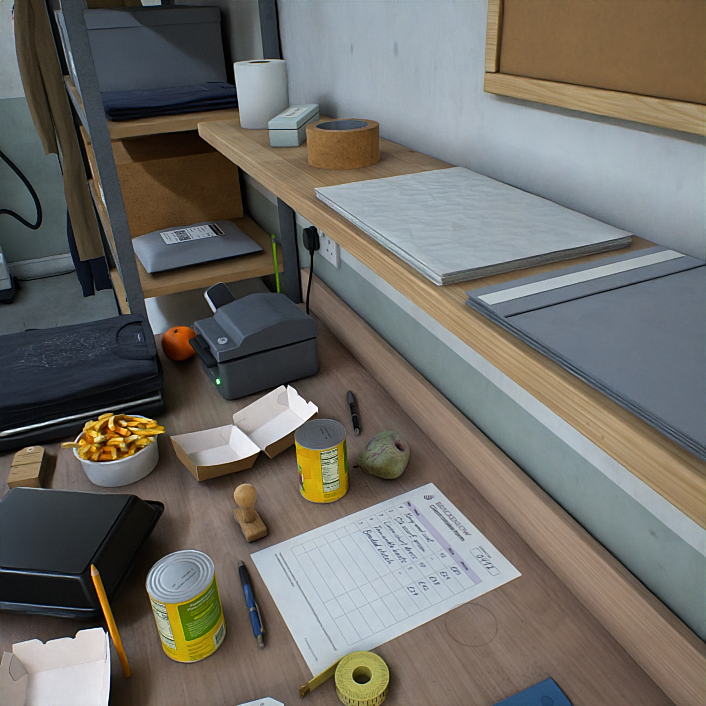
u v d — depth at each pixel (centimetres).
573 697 70.5
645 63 55.6
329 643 77.4
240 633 79.1
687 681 66.7
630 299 47.2
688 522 64.6
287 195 82.0
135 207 182.9
